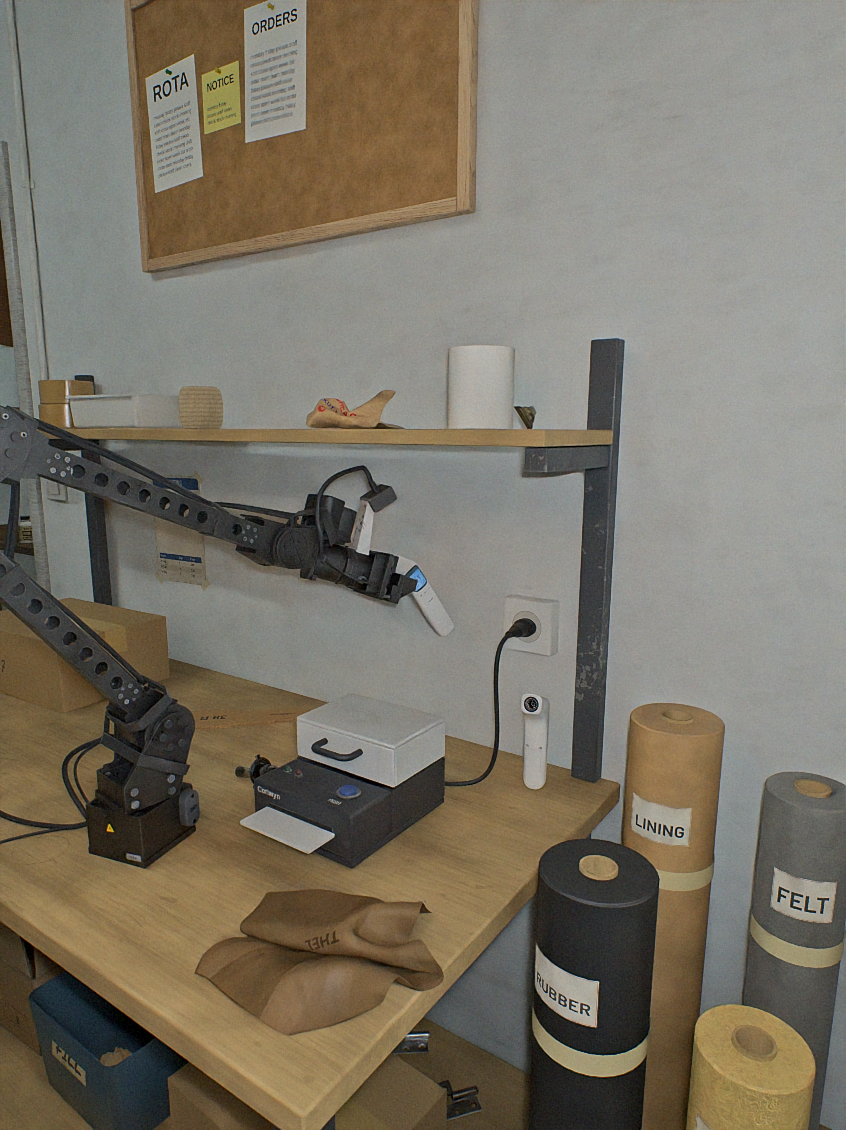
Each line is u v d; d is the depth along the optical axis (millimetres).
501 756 1210
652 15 944
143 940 771
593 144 1011
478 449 1189
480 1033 1385
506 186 1091
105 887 860
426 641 1310
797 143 877
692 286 968
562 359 1085
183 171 1447
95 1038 1319
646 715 932
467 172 1098
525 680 1207
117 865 903
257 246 1359
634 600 1081
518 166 1076
